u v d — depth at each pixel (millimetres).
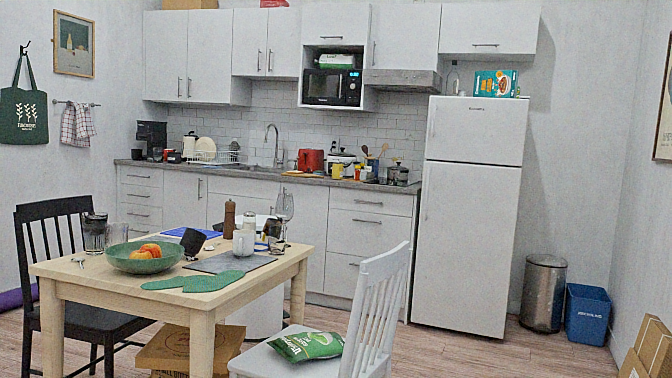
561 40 3308
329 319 3253
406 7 3302
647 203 2619
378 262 1450
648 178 2651
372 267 1423
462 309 3067
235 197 3578
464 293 3053
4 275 3123
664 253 2256
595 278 3384
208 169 3590
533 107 3407
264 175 3442
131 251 1714
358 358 1724
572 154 3355
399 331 3129
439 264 3087
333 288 3390
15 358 2479
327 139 3927
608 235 3330
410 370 2618
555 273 3193
